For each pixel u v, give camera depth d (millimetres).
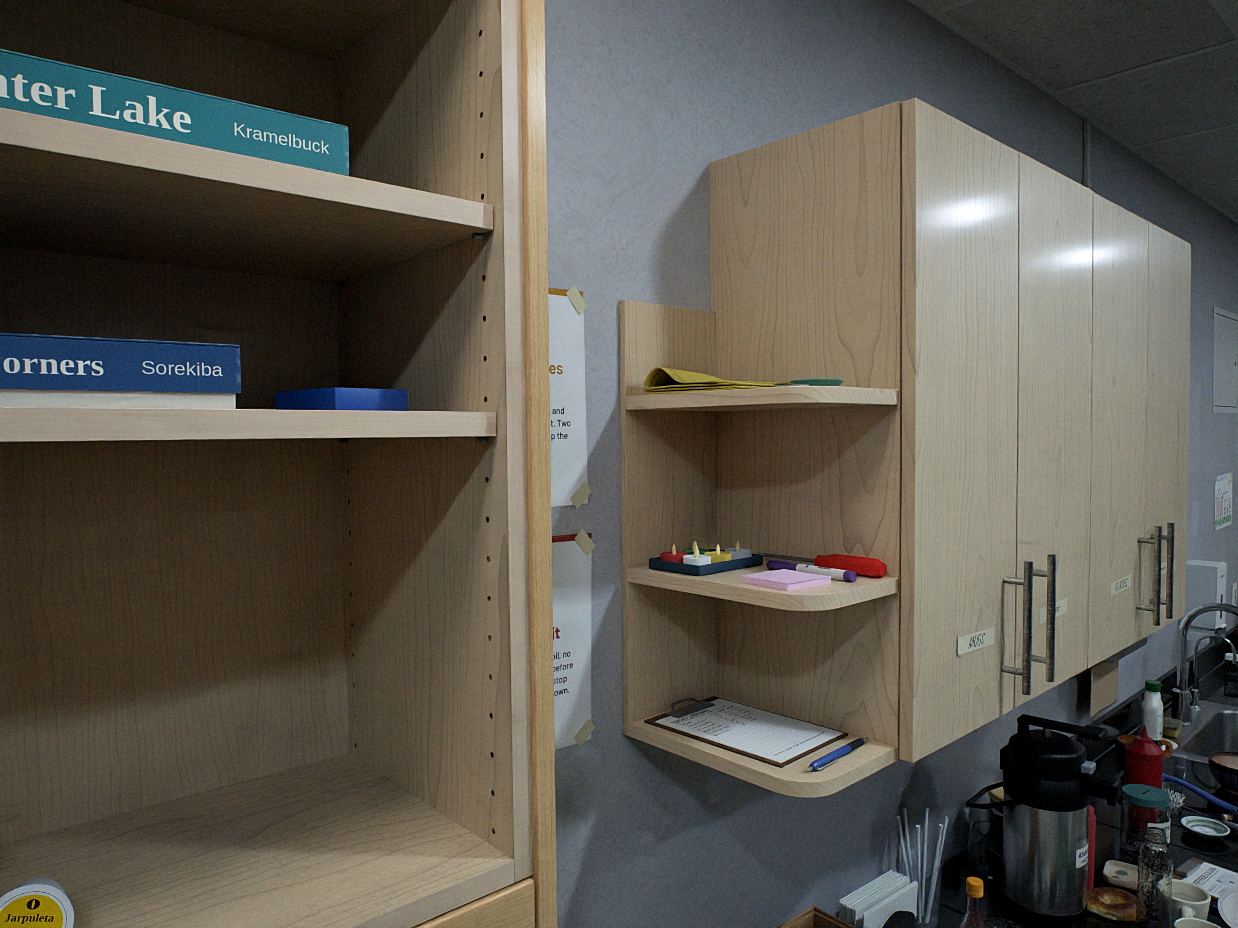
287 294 835
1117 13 1681
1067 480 1357
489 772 684
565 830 1103
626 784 1175
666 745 1104
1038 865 1555
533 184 651
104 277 728
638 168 1162
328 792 790
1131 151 2520
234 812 748
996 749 1976
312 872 643
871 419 1070
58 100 495
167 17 755
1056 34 1774
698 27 1236
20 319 688
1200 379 3081
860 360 1079
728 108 1284
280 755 841
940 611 1079
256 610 822
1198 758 2356
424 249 714
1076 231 1360
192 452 779
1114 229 1480
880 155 1046
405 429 603
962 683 1126
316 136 595
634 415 1152
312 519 857
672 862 1241
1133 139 2423
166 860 661
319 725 867
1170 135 2388
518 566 658
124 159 480
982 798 1933
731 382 1059
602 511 1133
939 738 1087
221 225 623
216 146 552
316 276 827
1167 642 2880
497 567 664
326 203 569
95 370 506
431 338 728
